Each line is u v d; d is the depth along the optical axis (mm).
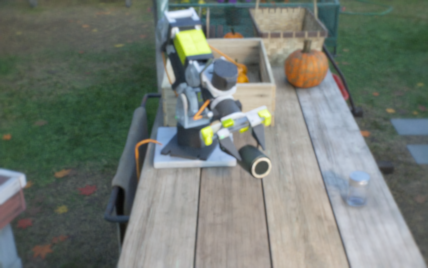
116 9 6203
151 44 5012
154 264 1086
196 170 1411
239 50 1994
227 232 1177
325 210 1246
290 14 2359
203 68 1275
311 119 1678
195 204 1273
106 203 2710
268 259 1096
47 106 3771
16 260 2227
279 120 1674
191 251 1121
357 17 5801
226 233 1173
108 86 4093
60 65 4524
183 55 1364
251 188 1332
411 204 2668
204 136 1225
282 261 1090
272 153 1488
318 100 1808
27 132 3427
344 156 1469
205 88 1306
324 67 1869
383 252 1110
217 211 1247
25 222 2574
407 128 3425
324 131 1604
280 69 2076
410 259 1089
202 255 1109
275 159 1458
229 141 1233
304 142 1543
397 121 3517
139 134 1809
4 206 2008
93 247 2406
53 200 2742
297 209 1250
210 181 1363
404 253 1106
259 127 1252
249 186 1340
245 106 1610
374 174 1384
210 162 1421
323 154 1480
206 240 1153
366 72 4321
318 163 1445
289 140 1555
